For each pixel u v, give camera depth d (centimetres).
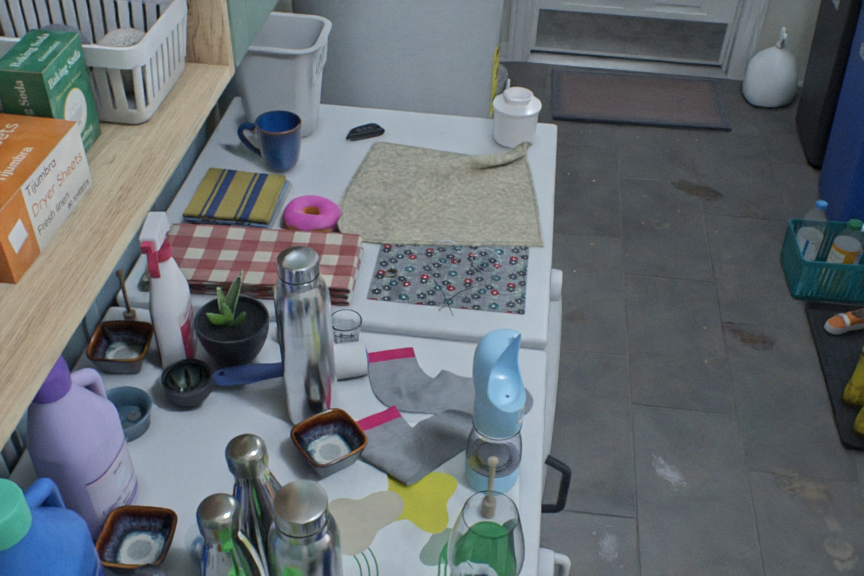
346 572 113.7
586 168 367.3
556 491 246.3
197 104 109.3
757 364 285.8
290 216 163.7
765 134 392.2
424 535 118.1
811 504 245.9
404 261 160.5
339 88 235.3
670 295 309.5
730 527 239.5
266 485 98.0
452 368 141.3
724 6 418.9
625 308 304.0
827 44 352.4
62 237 89.1
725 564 231.0
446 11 221.1
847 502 246.8
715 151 380.3
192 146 202.5
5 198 81.0
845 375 282.8
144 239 122.3
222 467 125.5
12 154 86.4
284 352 122.8
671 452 257.9
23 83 90.2
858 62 315.0
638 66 434.9
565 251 325.9
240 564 92.9
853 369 284.9
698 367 283.9
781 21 410.6
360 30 222.4
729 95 417.4
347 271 152.0
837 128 335.2
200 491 122.4
